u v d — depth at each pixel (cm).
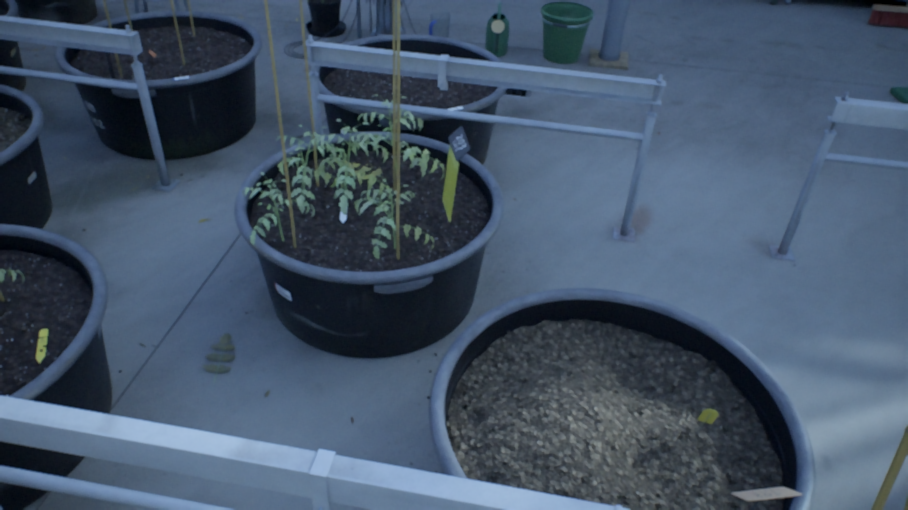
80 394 174.3
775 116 362.1
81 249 191.8
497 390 169.0
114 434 115.8
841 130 352.5
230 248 257.2
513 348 181.3
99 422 117.6
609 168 313.8
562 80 244.0
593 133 250.2
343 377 210.1
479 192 235.0
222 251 255.1
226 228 266.2
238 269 247.5
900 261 268.1
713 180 309.4
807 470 145.4
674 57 419.3
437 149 247.3
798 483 143.8
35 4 400.4
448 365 164.0
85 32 255.1
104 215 269.4
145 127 291.0
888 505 184.0
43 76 265.8
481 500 109.0
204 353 215.4
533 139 332.1
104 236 259.1
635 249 266.9
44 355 169.6
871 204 299.1
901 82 402.8
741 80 396.5
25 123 260.6
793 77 402.7
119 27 327.8
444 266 194.5
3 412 118.4
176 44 321.2
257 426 194.7
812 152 333.3
